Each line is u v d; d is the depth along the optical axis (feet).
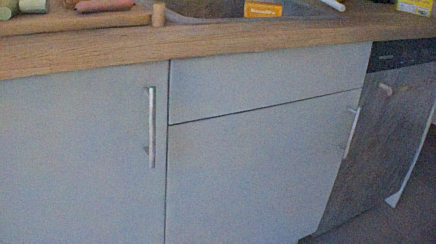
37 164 1.979
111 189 2.275
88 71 1.887
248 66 2.324
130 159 2.238
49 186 2.072
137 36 1.920
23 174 1.965
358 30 2.553
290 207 3.269
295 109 2.695
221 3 3.749
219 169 2.610
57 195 2.122
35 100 1.824
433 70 3.599
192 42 1.995
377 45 2.867
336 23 2.585
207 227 2.852
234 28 2.184
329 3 3.250
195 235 2.834
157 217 2.558
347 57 2.726
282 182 3.026
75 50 1.737
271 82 2.469
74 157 2.064
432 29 3.085
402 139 3.876
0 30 1.855
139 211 2.458
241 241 3.163
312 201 3.411
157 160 2.331
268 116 2.596
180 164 2.429
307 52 2.503
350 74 2.831
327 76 2.707
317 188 3.343
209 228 2.869
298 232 3.576
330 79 2.738
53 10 2.216
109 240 2.463
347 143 3.040
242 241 3.171
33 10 2.098
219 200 2.763
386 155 3.829
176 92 2.174
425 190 5.040
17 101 1.783
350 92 2.932
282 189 3.073
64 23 1.974
